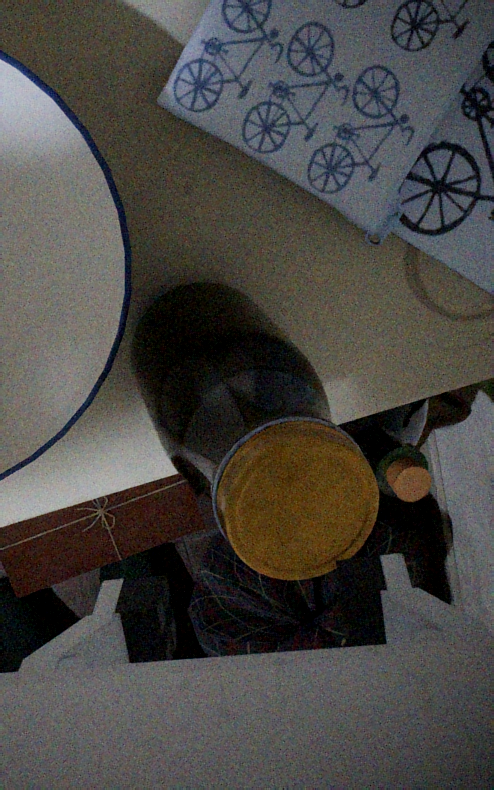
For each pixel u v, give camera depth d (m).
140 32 0.356
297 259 0.393
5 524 0.415
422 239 0.388
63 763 0.147
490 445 1.166
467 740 0.136
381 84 0.359
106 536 1.155
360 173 0.364
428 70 0.359
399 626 0.190
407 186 0.381
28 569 1.155
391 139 0.363
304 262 0.394
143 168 0.373
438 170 0.381
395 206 0.374
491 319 0.414
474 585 1.377
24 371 0.368
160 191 0.376
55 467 0.408
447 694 0.146
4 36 0.350
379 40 0.356
